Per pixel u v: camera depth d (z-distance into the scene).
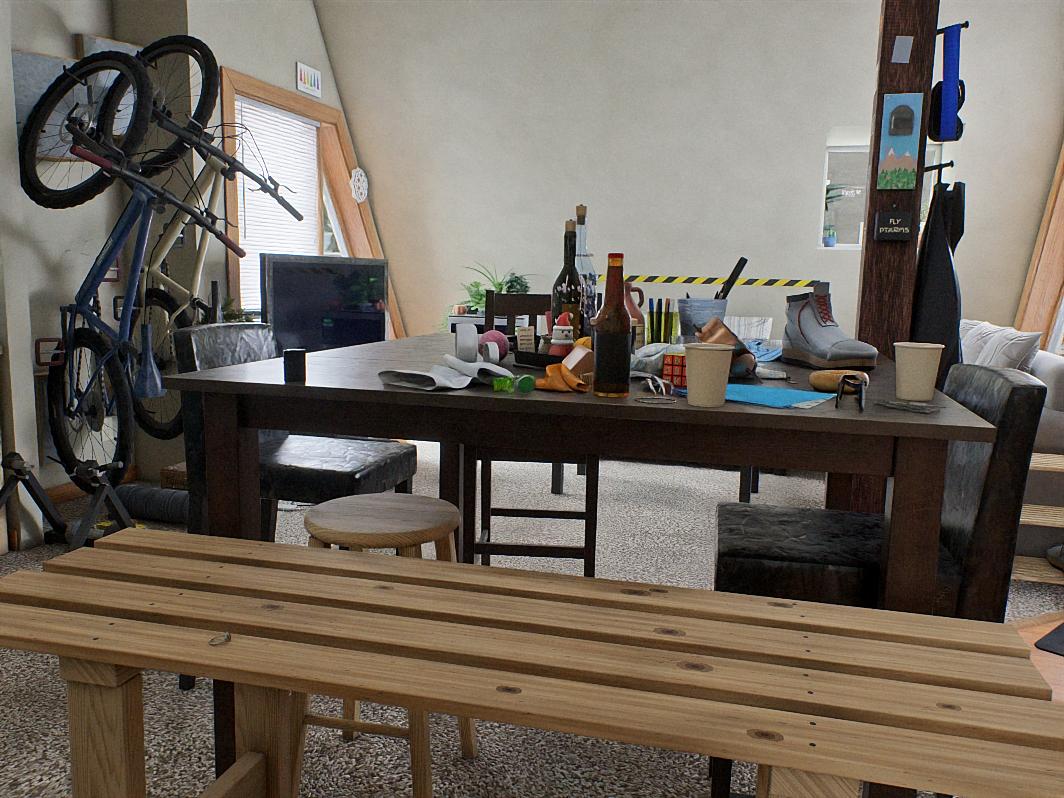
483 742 2.047
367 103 5.360
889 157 2.431
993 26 4.238
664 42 4.673
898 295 2.485
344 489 2.054
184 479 3.850
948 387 1.717
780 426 1.280
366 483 2.102
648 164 5.147
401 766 1.942
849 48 4.462
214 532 1.623
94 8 4.034
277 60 4.730
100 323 3.439
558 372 1.537
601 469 4.956
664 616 1.247
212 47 4.209
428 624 1.200
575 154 5.225
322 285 4.658
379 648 1.142
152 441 4.411
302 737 1.751
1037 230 4.821
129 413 3.384
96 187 3.262
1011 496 1.395
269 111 4.723
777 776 0.915
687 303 1.986
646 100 4.902
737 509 1.791
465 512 2.670
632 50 4.743
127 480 4.401
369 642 1.144
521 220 5.621
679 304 2.013
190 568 1.402
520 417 1.455
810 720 0.964
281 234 4.915
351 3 4.976
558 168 5.314
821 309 1.972
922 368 1.448
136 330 4.347
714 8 4.501
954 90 2.373
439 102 5.232
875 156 2.453
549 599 1.332
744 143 4.919
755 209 5.160
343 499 1.883
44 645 1.126
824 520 1.735
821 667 1.120
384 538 1.640
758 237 5.272
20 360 3.268
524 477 4.718
